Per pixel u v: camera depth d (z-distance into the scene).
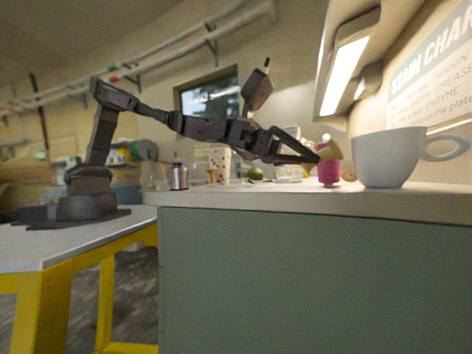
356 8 0.421
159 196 0.384
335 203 0.235
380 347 0.229
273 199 0.271
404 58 0.489
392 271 0.217
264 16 1.857
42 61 3.468
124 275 1.588
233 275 0.312
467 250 0.195
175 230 0.371
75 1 2.401
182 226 0.361
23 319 0.281
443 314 0.205
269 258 0.281
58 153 3.845
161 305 0.398
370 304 0.228
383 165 0.255
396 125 0.498
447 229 0.198
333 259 0.241
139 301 1.245
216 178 0.564
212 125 0.282
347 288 0.237
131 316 1.128
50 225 0.463
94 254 0.341
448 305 0.203
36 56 3.364
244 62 1.970
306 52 1.696
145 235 0.464
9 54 3.402
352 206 0.227
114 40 2.866
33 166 4.273
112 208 0.553
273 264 0.279
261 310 0.292
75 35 2.851
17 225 0.532
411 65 0.455
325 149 0.225
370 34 0.445
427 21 0.428
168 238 0.381
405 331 0.218
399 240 0.212
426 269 0.206
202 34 2.192
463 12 0.348
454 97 0.338
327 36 0.479
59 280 0.295
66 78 3.519
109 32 2.741
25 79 4.065
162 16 2.444
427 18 0.430
